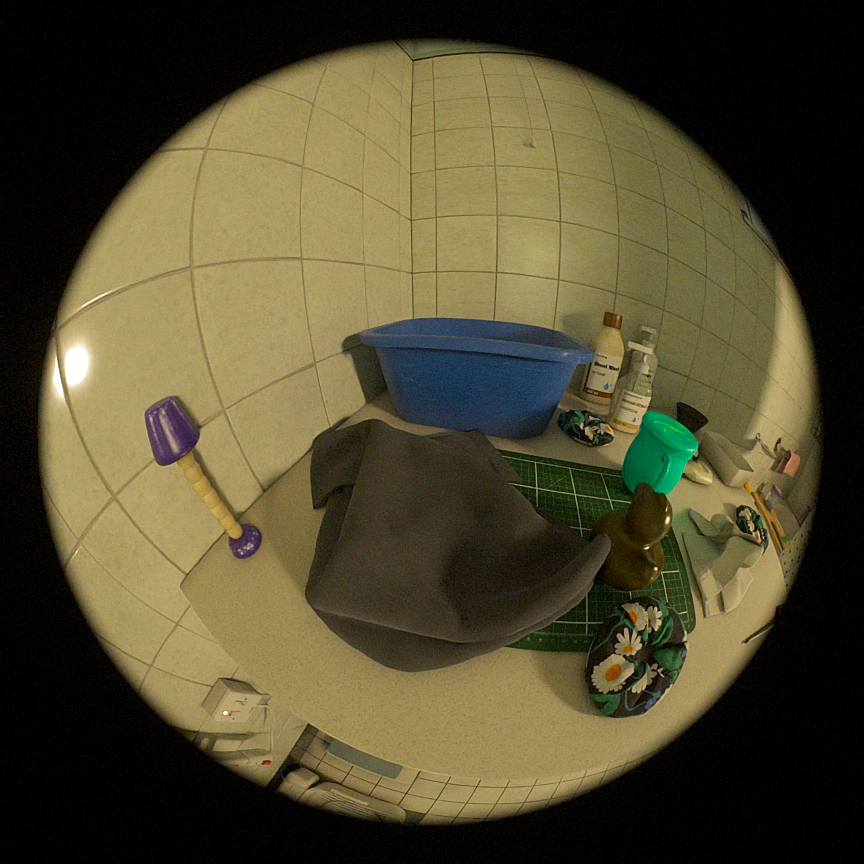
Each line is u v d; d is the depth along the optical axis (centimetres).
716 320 24.6
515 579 15.0
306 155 12.7
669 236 21.5
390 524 17.6
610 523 15.3
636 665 5.8
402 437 28.3
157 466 10.9
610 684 5.6
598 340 39.6
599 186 23.2
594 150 16.3
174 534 12.0
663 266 27.3
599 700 5.1
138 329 7.0
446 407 33.7
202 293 12.1
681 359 36.3
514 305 48.7
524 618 10.6
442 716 7.2
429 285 52.5
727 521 10.9
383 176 28.0
